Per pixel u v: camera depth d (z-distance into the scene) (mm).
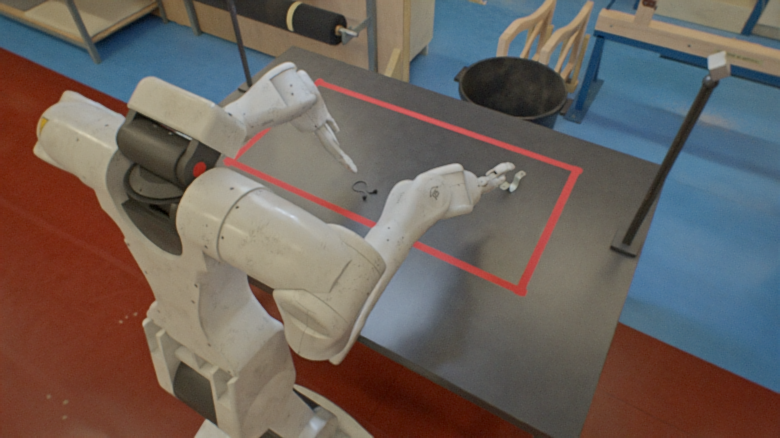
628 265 1252
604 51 3320
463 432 1794
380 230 922
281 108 1072
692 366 1936
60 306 2151
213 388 831
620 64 3223
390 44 2765
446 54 3328
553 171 1465
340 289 572
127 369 1965
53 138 689
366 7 2638
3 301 2171
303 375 1938
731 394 1865
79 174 678
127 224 692
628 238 1268
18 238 2392
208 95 3084
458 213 1002
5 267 2285
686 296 2132
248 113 1062
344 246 584
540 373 1078
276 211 577
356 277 583
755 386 1882
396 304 1192
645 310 2093
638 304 2111
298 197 1416
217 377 821
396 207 944
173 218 652
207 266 632
